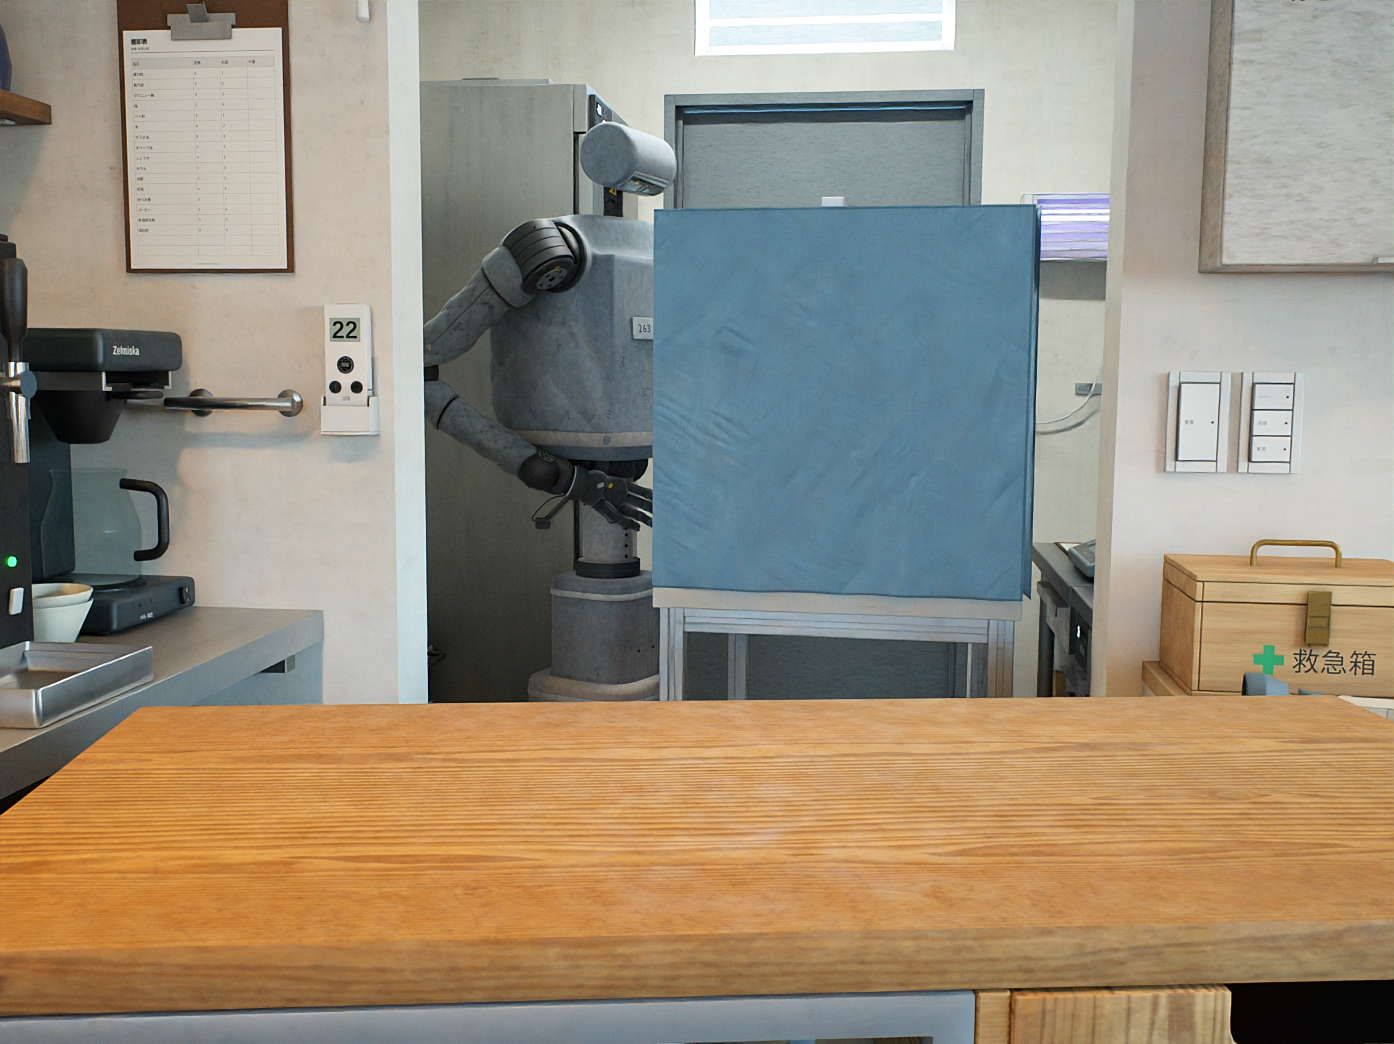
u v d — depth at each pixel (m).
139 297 1.824
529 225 2.437
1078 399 3.720
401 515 1.833
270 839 0.848
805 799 0.935
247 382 1.818
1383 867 0.818
